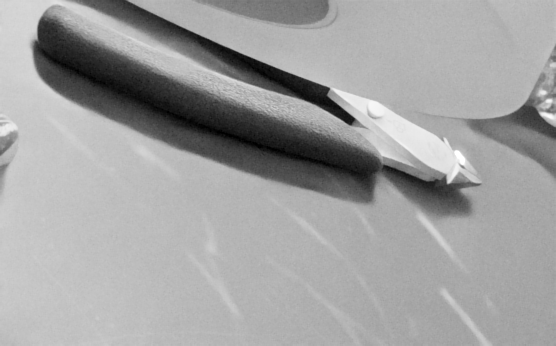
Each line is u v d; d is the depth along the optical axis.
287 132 0.334
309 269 0.319
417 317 0.328
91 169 0.302
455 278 0.346
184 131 0.327
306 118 0.338
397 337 0.320
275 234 0.321
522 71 0.060
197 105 0.325
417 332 0.325
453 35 0.060
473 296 0.345
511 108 0.068
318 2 0.074
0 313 0.264
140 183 0.308
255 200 0.325
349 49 0.074
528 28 0.057
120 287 0.284
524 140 0.407
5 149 0.278
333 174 0.347
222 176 0.324
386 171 0.360
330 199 0.340
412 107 0.081
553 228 0.384
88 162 0.303
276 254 0.316
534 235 0.377
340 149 0.342
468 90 0.069
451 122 0.392
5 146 0.278
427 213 0.357
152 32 0.346
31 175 0.292
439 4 0.057
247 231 0.316
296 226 0.326
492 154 0.392
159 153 0.318
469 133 0.393
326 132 0.339
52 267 0.278
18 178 0.289
